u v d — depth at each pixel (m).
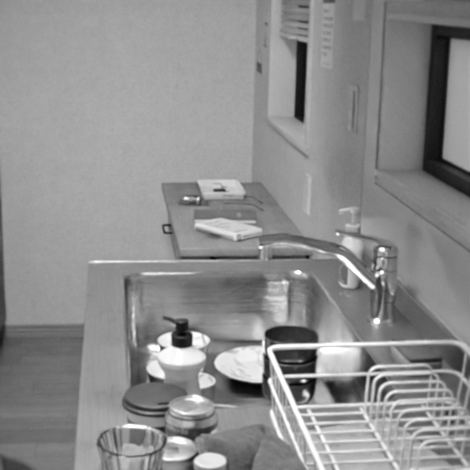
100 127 3.911
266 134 3.653
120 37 3.829
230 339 2.189
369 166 2.178
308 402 1.924
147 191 4.005
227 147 4.002
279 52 3.510
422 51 2.040
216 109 3.955
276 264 2.225
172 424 1.140
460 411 1.386
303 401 1.852
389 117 2.068
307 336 1.906
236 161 4.023
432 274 1.752
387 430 1.326
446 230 1.690
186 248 2.774
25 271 4.024
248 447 1.091
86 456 1.274
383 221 2.070
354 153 2.332
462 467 1.220
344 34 2.415
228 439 1.091
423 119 2.079
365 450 1.263
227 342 2.187
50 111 3.867
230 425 1.382
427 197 1.814
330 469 1.252
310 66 2.815
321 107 2.693
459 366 1.578
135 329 2.142
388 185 2.047
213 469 0.924
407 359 1.580
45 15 3.767
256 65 3.887
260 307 2.183
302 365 1.827
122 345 1.687
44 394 3.513
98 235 4.026
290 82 3.544
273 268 2.192
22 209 3.955
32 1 3.747
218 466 0.926
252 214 3.166
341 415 1.424
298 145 2.970
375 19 2.110
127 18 3.813
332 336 1.947
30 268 4.023
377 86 2.103
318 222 2.748
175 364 1.286
